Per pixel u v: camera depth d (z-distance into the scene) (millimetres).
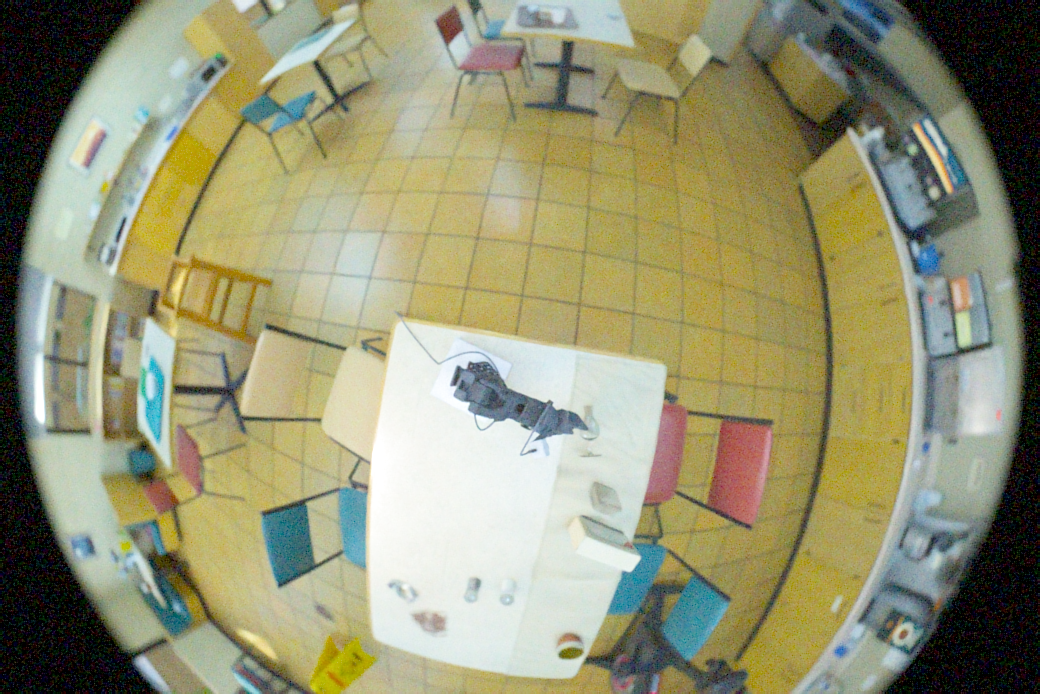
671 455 956
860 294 1049
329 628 1148
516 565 633
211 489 1319
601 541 539
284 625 1104
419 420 701
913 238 589
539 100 1780
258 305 1559
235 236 1681
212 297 1075
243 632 986
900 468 502
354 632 1157
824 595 616
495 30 1419
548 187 1633
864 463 810
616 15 1034
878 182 708
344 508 935
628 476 668
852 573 507
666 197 1620
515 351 726
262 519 580
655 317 1497
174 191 1348
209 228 1730
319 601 1199
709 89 1869
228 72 1248
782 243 1572
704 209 1608
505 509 662
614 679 907
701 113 1785
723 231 1581
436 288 1540
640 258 1551
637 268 1542
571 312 1507
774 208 1623
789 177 1690
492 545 644
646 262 1547
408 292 1541
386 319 1519
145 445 1328
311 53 1108
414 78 1890
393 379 719
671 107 1785
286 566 604
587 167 1658
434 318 1514
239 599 1107
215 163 1849
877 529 496
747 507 602
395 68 1948
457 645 574
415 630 583
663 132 1727
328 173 1719
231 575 1163
